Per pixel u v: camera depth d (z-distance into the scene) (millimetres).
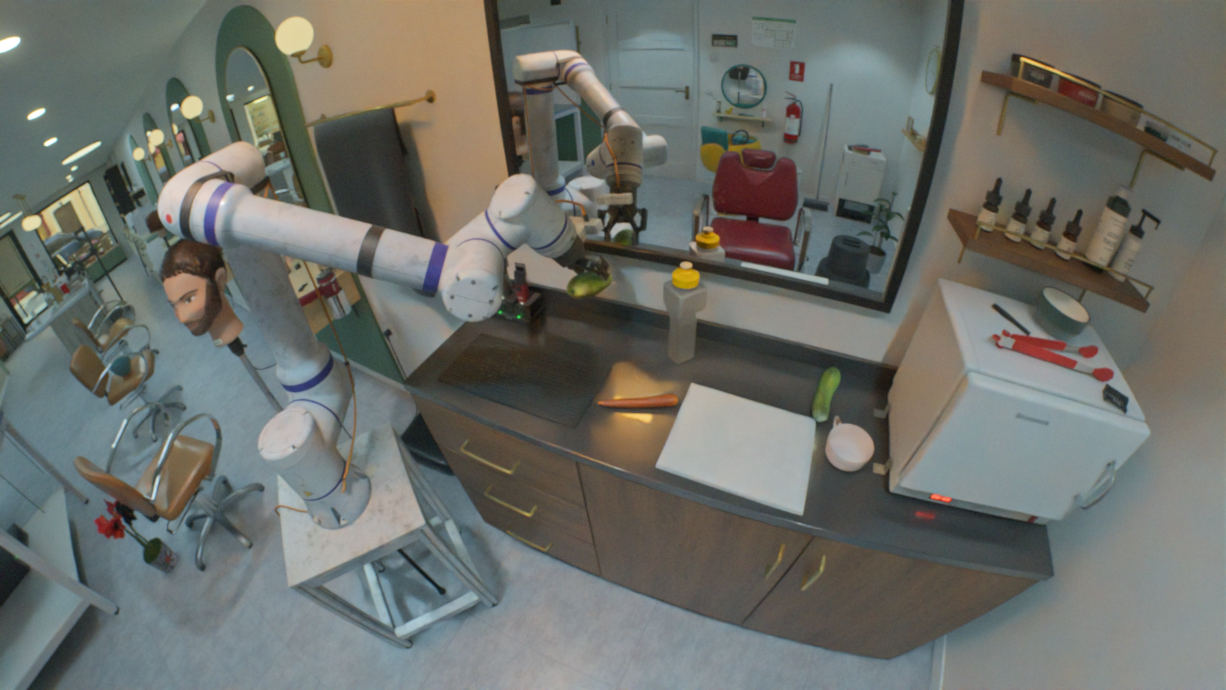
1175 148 254
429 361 1085
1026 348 485
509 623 1299
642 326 1152
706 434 851
